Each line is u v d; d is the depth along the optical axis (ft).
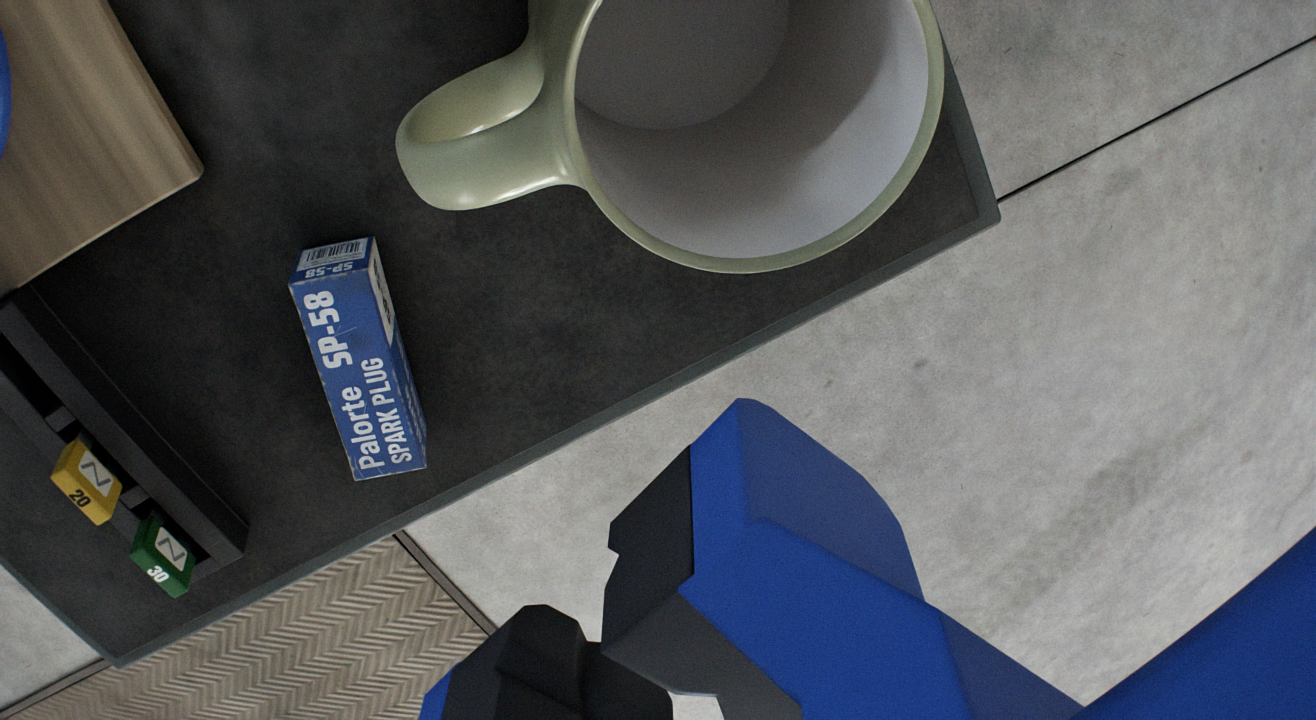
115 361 1.173
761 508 0.195
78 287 1.109
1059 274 4.671
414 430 1.208
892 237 1.314
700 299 1.306
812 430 4.867
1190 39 4.106
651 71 1.116
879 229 1.303
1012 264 4.581
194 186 1.081
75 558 1.320
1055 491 5.503
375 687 5.204
